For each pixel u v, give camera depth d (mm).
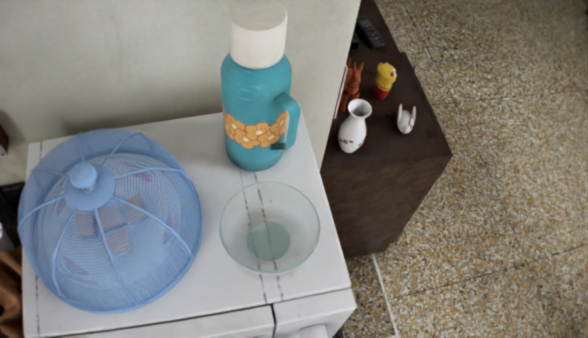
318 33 732
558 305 1824
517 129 2287
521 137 2263
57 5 560
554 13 2866
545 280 1879
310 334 650
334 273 639
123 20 617
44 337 558
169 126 735
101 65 679
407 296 1802
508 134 2264
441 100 2329
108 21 611
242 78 543
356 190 1324
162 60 705
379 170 1248
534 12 2833
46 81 673
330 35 742
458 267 1881
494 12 2766
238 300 608
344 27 733
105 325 572
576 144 2285
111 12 599
